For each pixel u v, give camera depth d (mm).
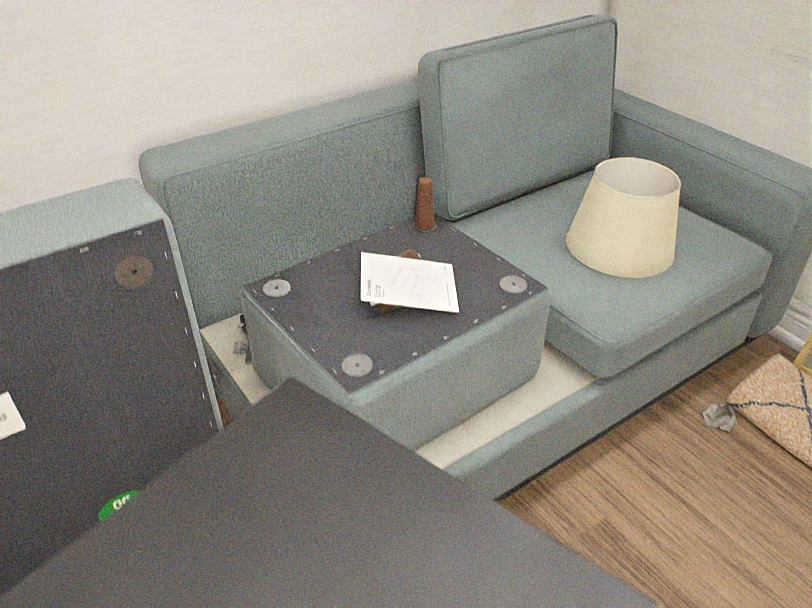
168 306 1090
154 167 1495
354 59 1802
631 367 1606
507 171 1823
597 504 1666
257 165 1567
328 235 1793
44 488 1134
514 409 1498
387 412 1261
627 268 1609
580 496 1684
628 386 1622
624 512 1648
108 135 1542
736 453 1785
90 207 1041
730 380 1991
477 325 1330
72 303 994
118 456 1189
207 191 1528
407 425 1324
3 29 1328
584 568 721
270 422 879
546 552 735
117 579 713
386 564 725
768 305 1846
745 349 2094
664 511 1650
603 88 1906
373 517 769
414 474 815
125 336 1073
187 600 695
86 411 1104
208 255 1615
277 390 922
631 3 2159
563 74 1790
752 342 2118
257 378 1575
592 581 709
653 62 2170
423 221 1577
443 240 1560
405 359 1256
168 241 1031
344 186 1741
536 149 1856
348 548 740
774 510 1652
